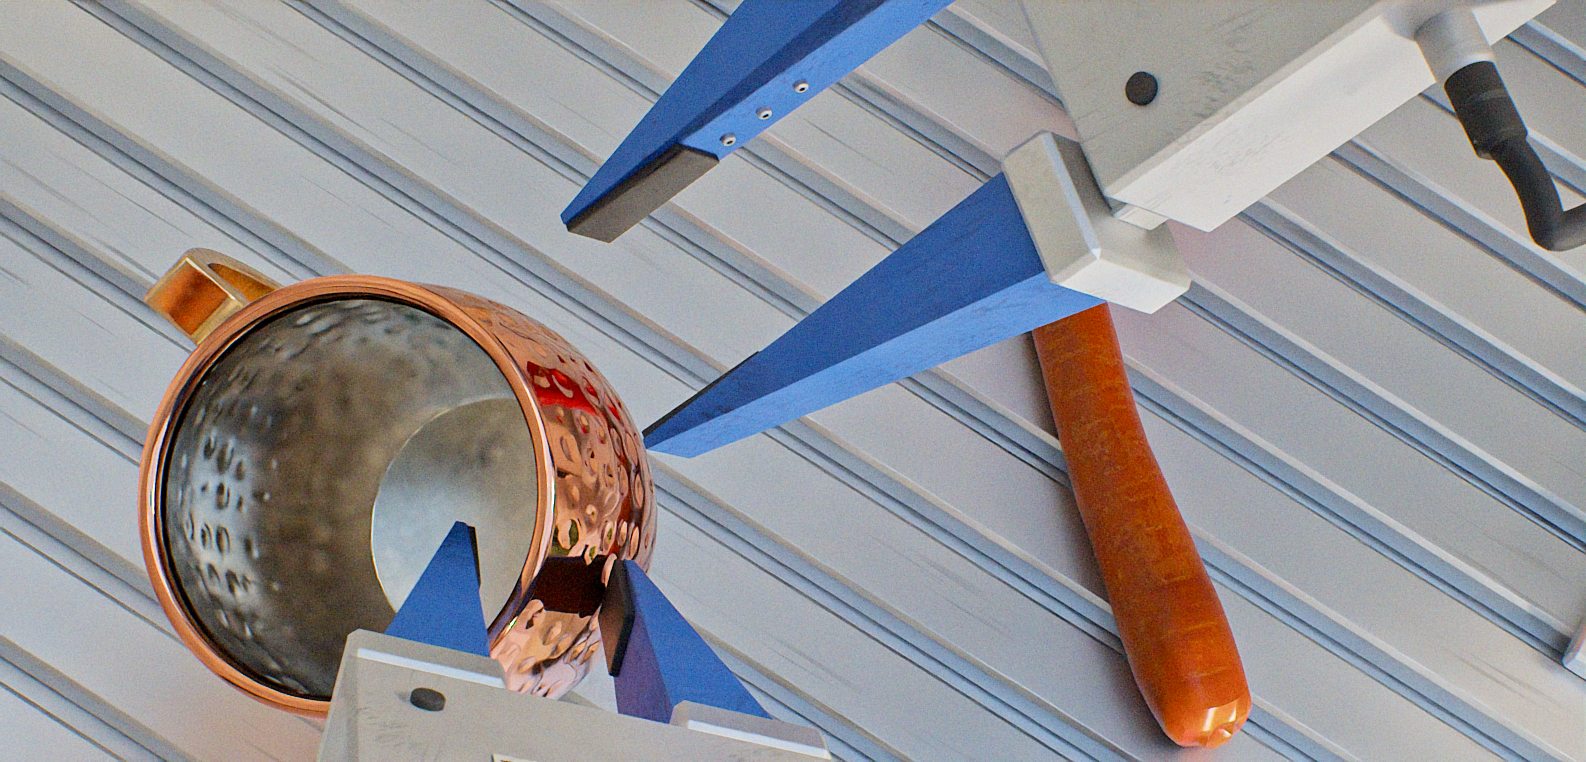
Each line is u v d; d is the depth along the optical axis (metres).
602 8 0.987
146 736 0.883
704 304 0.958
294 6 0.982
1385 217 1.011
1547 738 0.957
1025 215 0.665
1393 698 0.952
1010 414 0.964
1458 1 0.633
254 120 0.953
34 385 0.924
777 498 0.940
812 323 0.699
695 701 0.666
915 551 0.942
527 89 0.973
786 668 0.921
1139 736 0.934
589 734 0.619
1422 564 0.981
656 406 0.943
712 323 0.956
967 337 0.694
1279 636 0.953
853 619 0.944
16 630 0.885
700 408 0.715
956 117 0.996
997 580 0.943
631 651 0.715
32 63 0.946
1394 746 0.947
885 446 0.952
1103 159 0.655
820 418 0.951
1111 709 0.935
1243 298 0.992
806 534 0.937
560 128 0.970
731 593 0.926
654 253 0.961
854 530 0.940
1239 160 0.659
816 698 0.920
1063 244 0.659
